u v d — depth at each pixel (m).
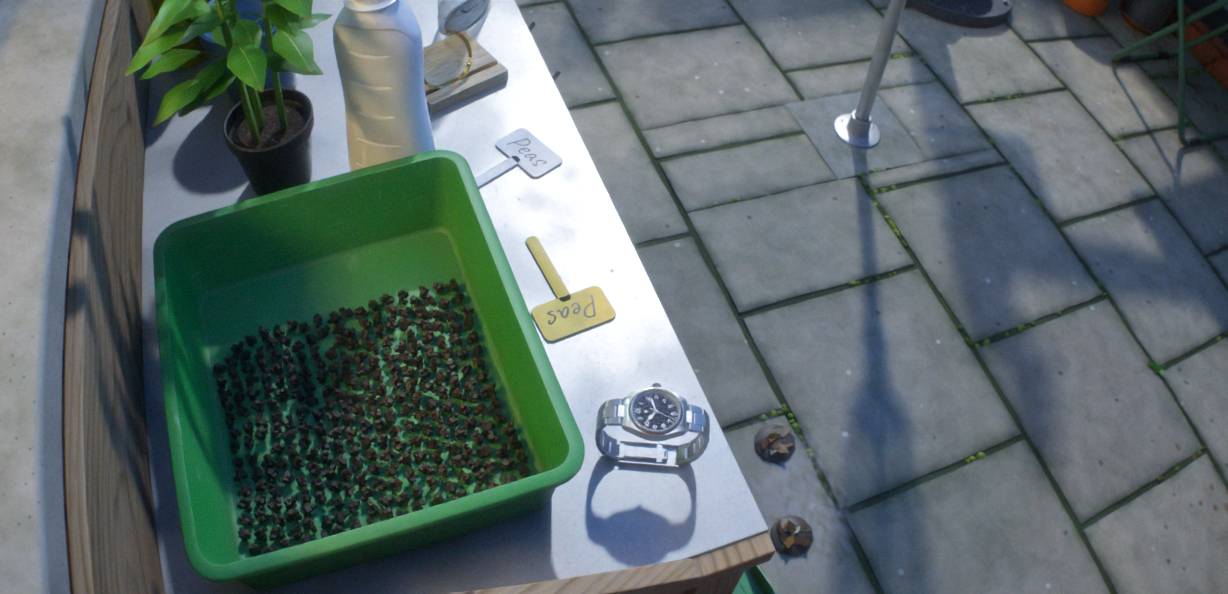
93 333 0.539
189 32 0.616
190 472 0.532
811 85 2.317
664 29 2.415
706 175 2.068
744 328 1.818
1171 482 1.641
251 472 0.606
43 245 0.446
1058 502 1.604
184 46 0.862
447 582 0.577
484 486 0.620
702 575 0.598
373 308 0.696
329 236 0.720
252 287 0.707
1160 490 1.628
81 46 0.568
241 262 0.697
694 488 0.637
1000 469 1.645
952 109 2.320
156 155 0.800
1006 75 2.459
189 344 0.629
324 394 0.644
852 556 1.519
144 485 0.576
